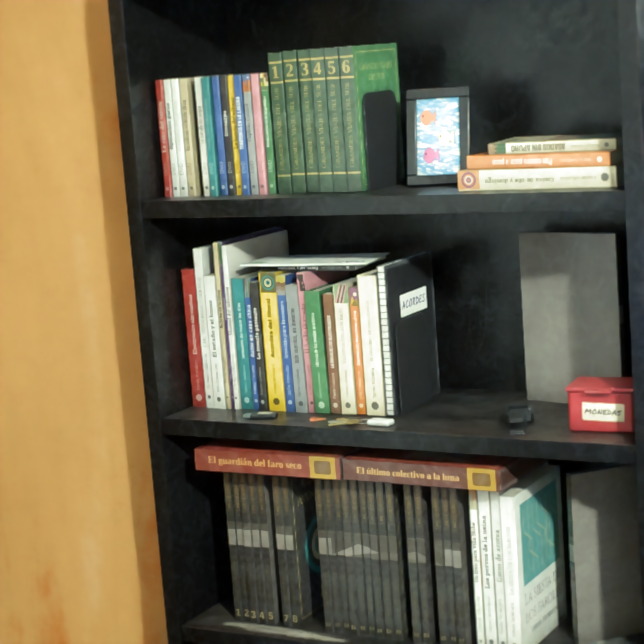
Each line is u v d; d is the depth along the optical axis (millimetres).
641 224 2231
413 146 2527
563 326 2565
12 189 2875
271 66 2541
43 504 2975
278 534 2692
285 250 2841
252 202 2536
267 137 2575
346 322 2590
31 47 2798
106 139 2756
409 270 2616
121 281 2795
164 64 2687
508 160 2373
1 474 3012
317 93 2510
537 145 2363
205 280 2705
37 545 3000
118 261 2790
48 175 2830
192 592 2789
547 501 2581
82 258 2827
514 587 2489
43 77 2797
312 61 2504
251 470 2645
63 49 2765
